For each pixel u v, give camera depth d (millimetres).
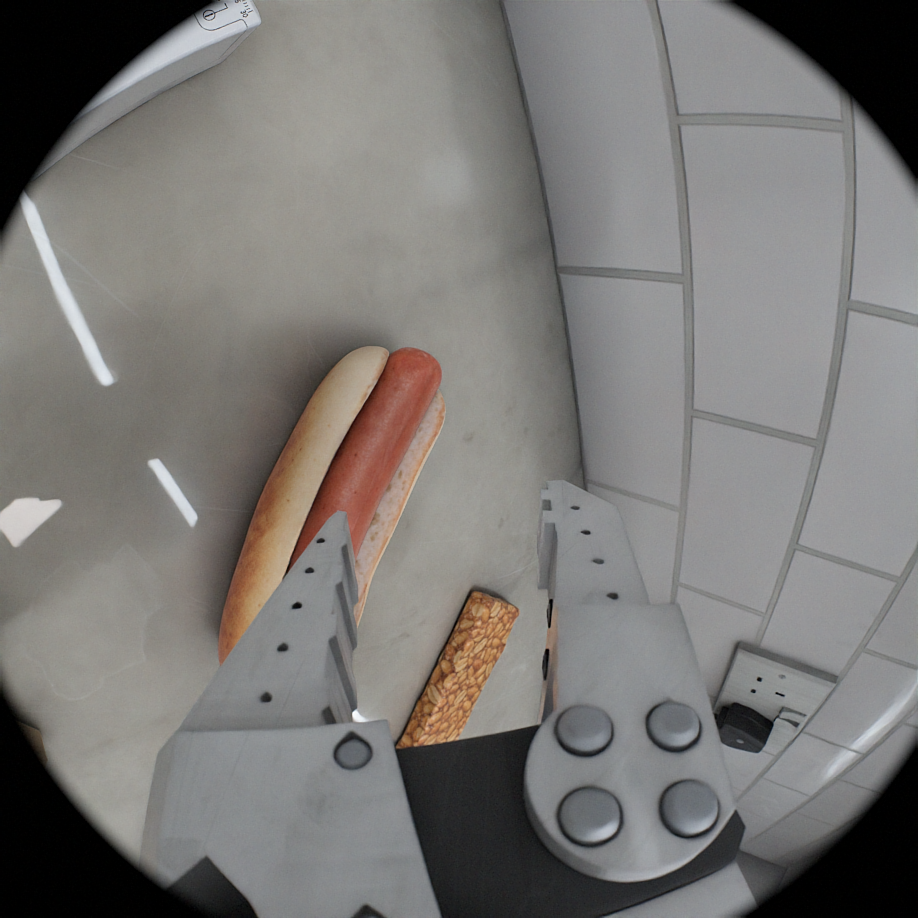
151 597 131
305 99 125
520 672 349
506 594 300
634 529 338
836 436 199
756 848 570
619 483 321
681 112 160
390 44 139
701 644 363
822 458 210
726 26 122
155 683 135
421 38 147
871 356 166
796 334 187
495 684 323
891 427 175
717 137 158
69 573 108
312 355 159
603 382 281
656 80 157
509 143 202
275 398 152
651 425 276
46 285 88
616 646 56
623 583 80
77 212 88
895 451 178
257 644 69
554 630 64
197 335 126
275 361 148
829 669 279
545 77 184
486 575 276
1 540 90
